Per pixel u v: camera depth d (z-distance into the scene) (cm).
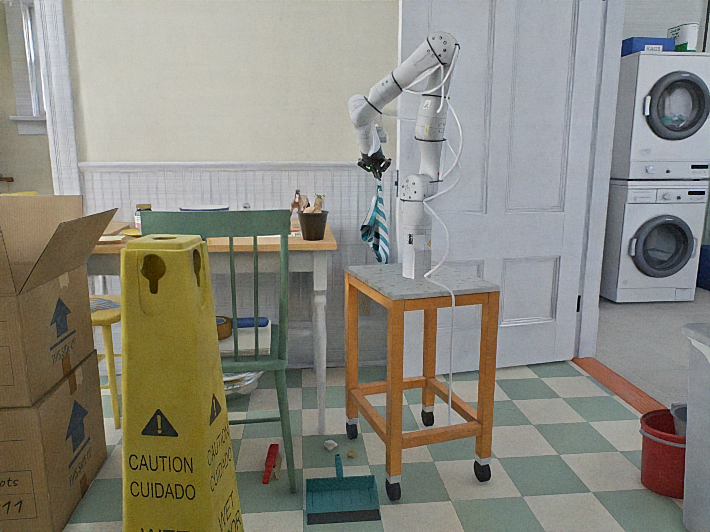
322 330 204.4
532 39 249.9
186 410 87.1
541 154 262.3
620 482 181.9
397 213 248.6
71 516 165.7
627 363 286.6
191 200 262.0
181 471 88.8
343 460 195.3
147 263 94.3
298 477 184.9
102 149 254.0
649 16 425.9
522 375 271.0
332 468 190.3
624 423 222.1
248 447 204.0
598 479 183.6
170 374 86.4
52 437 152.9
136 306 85.3
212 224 147.5
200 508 89.4
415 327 260.7
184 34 247.8
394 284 171.0
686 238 391.8
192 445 87.9
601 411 232.6
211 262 196.0
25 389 143.9
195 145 257.7
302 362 282.0
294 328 277.4
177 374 86.3
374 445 205.4
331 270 275.3
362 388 206.2
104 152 254.4
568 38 254.5
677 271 395.2
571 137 263.5
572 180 268.1
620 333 335.1
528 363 281.9
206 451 89.5
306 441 208.3
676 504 170.3
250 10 248.4
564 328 283.7
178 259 83.6
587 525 160.7
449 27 238.6
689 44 382.9
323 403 210.9
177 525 90.2
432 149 172.4
